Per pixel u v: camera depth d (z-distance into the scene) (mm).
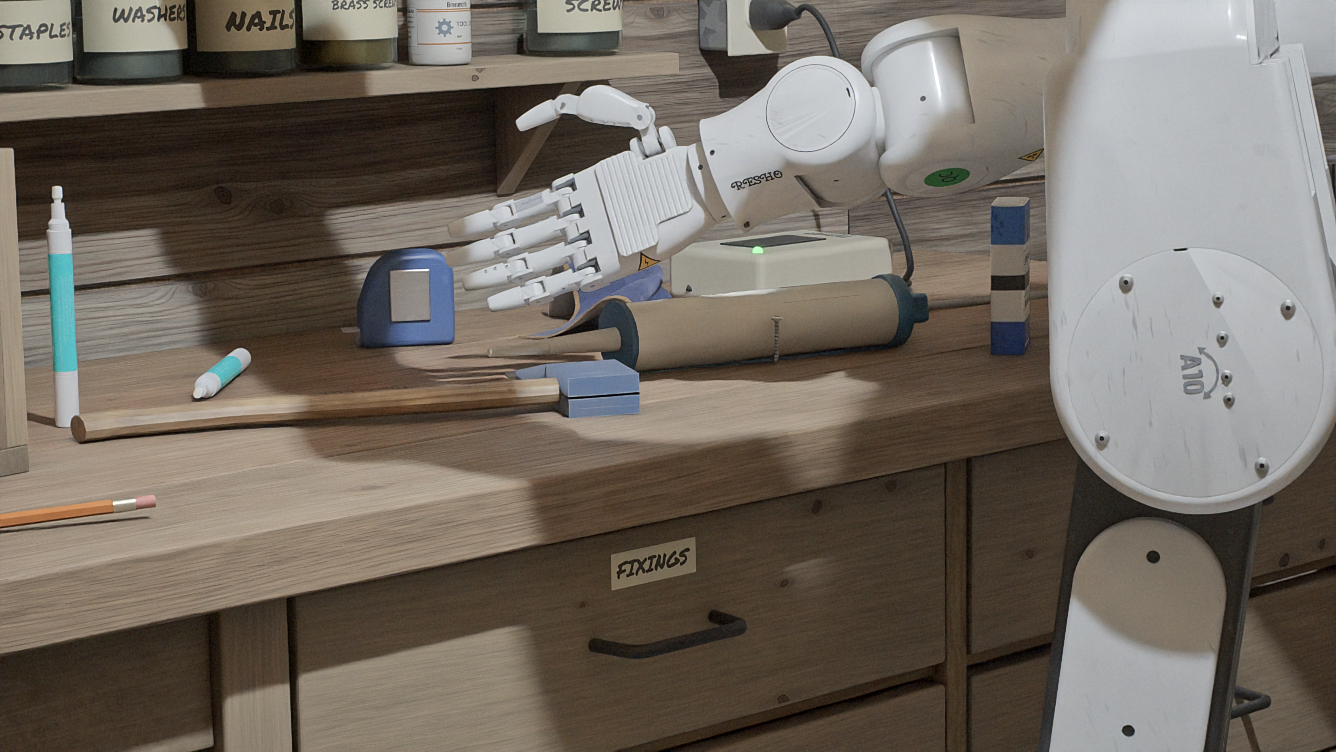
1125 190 1604
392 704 1715
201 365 2184
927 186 1954
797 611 1936
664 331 2102
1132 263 1609
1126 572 1670
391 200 2404
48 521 1618
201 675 1637
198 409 1901
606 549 1816
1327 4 1872
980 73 1915
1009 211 2153
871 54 1949
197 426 1902
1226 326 1601
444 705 1742
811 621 1946
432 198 2433
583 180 2011
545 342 2081
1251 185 1587
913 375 2086
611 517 1779
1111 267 1612
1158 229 1603
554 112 2010
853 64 2751
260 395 2046
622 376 1941
